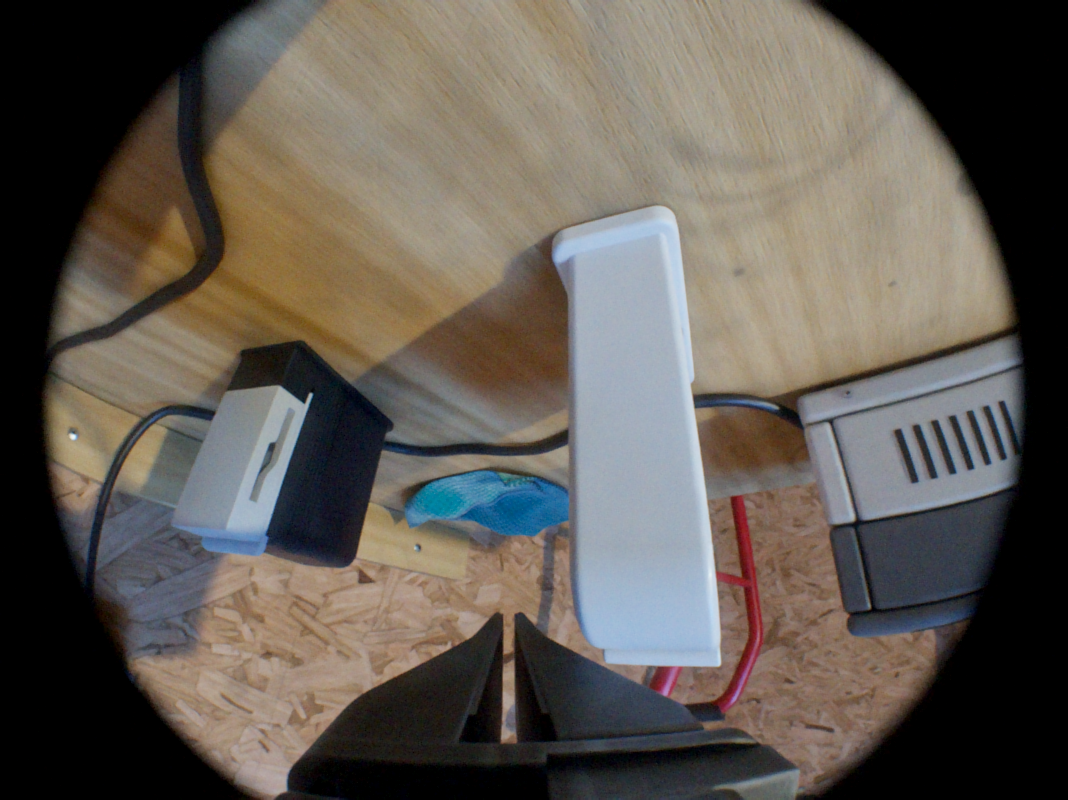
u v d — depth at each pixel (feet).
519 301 0.574
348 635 1.347
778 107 0.335
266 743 1.038
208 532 0.555
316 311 0.614
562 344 0.649
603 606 0.308
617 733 0.171
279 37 0.301
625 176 0.410
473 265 0.523
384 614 1.474
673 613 0.292
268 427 0.607
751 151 0.374
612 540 0.316
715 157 0.384
